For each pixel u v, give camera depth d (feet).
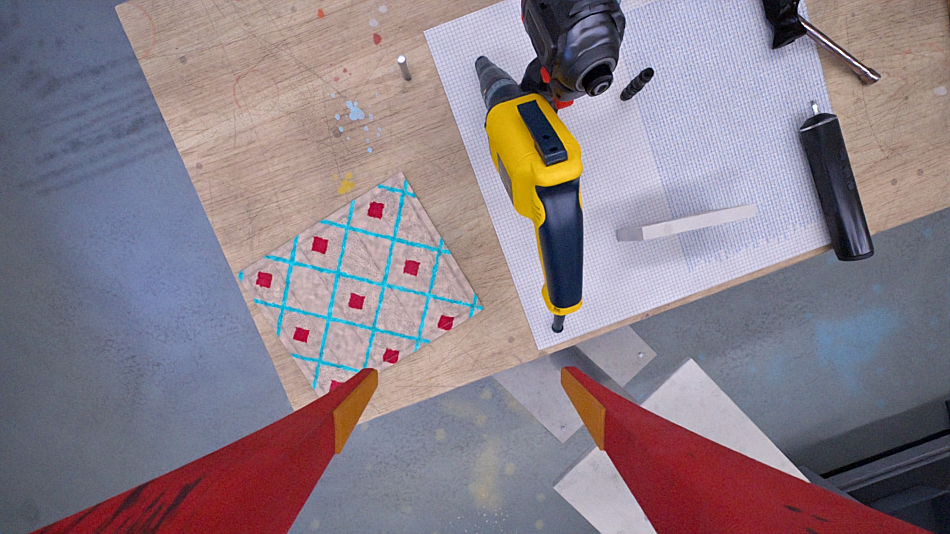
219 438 4.458
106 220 4.166
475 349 1.535
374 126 1.434
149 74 1.395
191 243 4.215
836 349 4.541
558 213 0.926
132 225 4.178
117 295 4.254
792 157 1.483
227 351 4.353
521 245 1.491
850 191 1.388
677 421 1.953
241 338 4.341
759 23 1.427
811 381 4.576
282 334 1.494
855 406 4.624
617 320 1.533
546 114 0.988
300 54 1.401
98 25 3.958
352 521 4.611
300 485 0.186
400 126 1.437
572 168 0.852
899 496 3.875
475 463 4.574
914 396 4.631
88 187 4.124
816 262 4.423
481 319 1.523
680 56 1.432
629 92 1.370
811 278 4.442
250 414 4.438
